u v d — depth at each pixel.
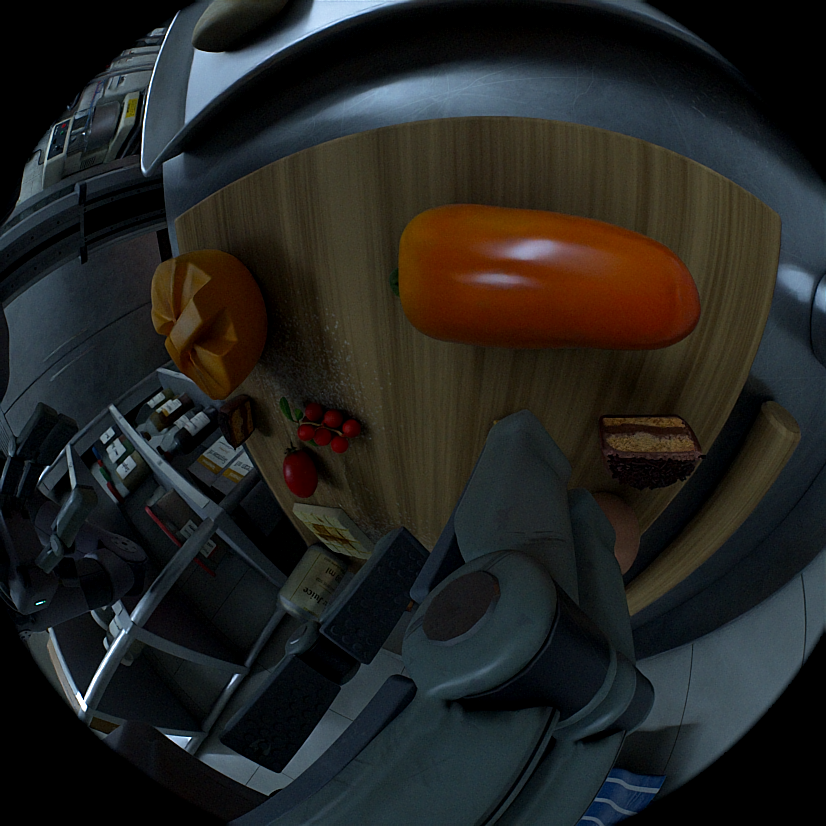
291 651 0.053
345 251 0.117
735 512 0.092
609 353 0.100
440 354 0.131
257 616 0.620
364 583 0.074
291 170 0.098
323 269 0.126
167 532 0.448
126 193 0.206
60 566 0.068
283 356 0.172
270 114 0.095
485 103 0.073
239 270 0.125
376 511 0.242
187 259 0.101
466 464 0.166
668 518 0.157
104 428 1.081
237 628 0.571
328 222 0.110
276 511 0.686
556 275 0.051
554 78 0.053
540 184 0.074
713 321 0.070
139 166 0.198
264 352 0.177
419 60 0.063
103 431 1.073
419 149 0.080
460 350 0.126
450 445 0.161
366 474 0.211
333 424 0.171
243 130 0.103
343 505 0.261
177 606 0.494
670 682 0.141
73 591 0.084
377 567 0.080
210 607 0.606
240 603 0.644
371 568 0.079
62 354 0.699
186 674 0.376
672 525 0.158
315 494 0.273
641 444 0.093
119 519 0.684
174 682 0.329
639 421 0.104
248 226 0.124
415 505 0.212
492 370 0.126
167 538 0.787
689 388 0.089
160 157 0.088
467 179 0.082
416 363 0.138
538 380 0.119
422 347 0.132
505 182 0.079
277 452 0.253
